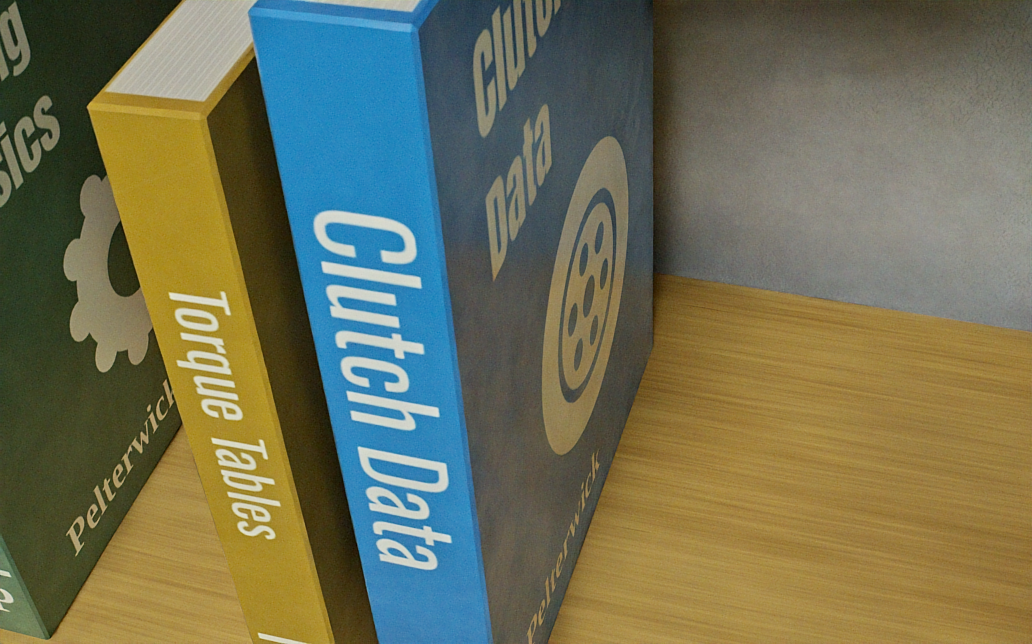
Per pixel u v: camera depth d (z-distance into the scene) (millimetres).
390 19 297
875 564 536
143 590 544
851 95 594
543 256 423
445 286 342
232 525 436
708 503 562
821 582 531
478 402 383
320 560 444
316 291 356
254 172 359
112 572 551
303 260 350
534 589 482
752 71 600
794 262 661
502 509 425
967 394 598
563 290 453
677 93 619
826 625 517
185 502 576
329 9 301
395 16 298
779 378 611
